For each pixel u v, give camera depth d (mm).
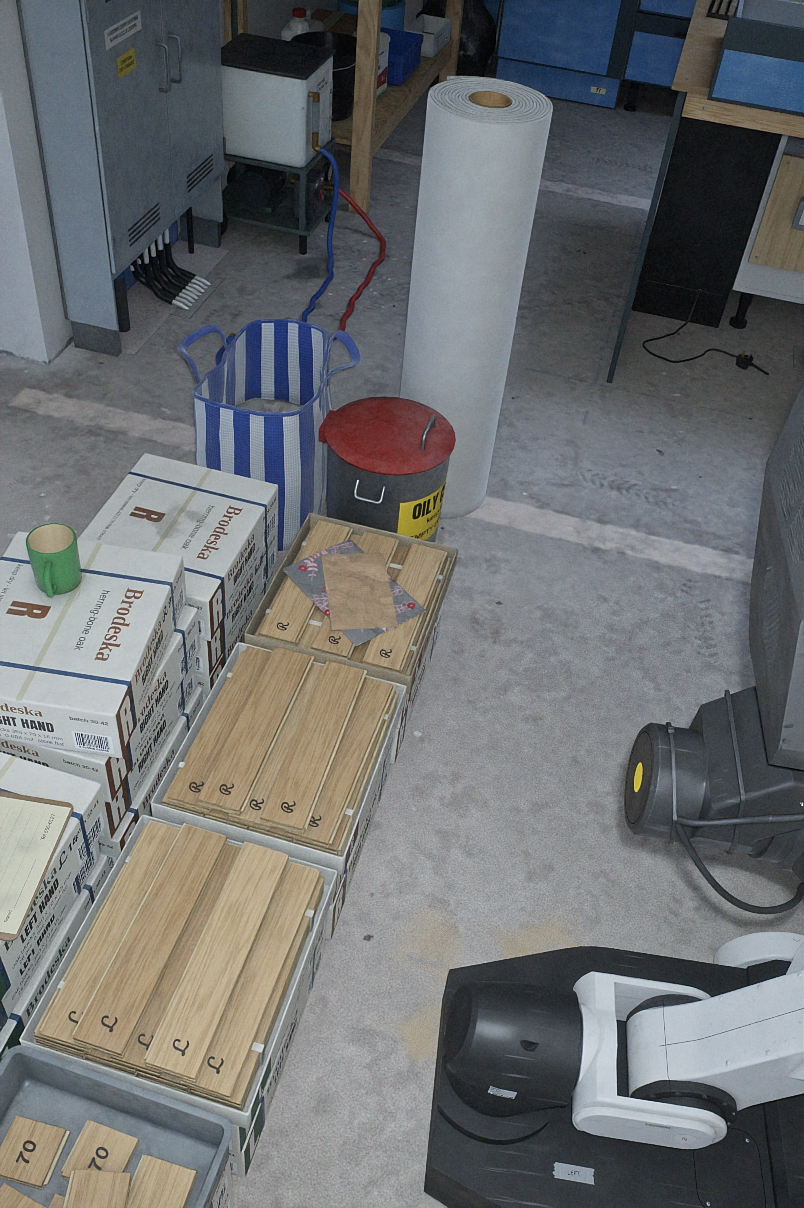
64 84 2653
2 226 2839
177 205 3263
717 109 2709
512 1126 1502
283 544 2600
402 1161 1635
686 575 2670
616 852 2067
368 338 3368
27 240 2849
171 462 2235
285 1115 1670
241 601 2179
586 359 3381
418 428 2376
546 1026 1439
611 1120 1409
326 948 1876
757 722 1012
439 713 2284
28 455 2808
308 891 1591
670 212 3376
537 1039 1429
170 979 1477
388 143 4522
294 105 3399
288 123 3443
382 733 1844
